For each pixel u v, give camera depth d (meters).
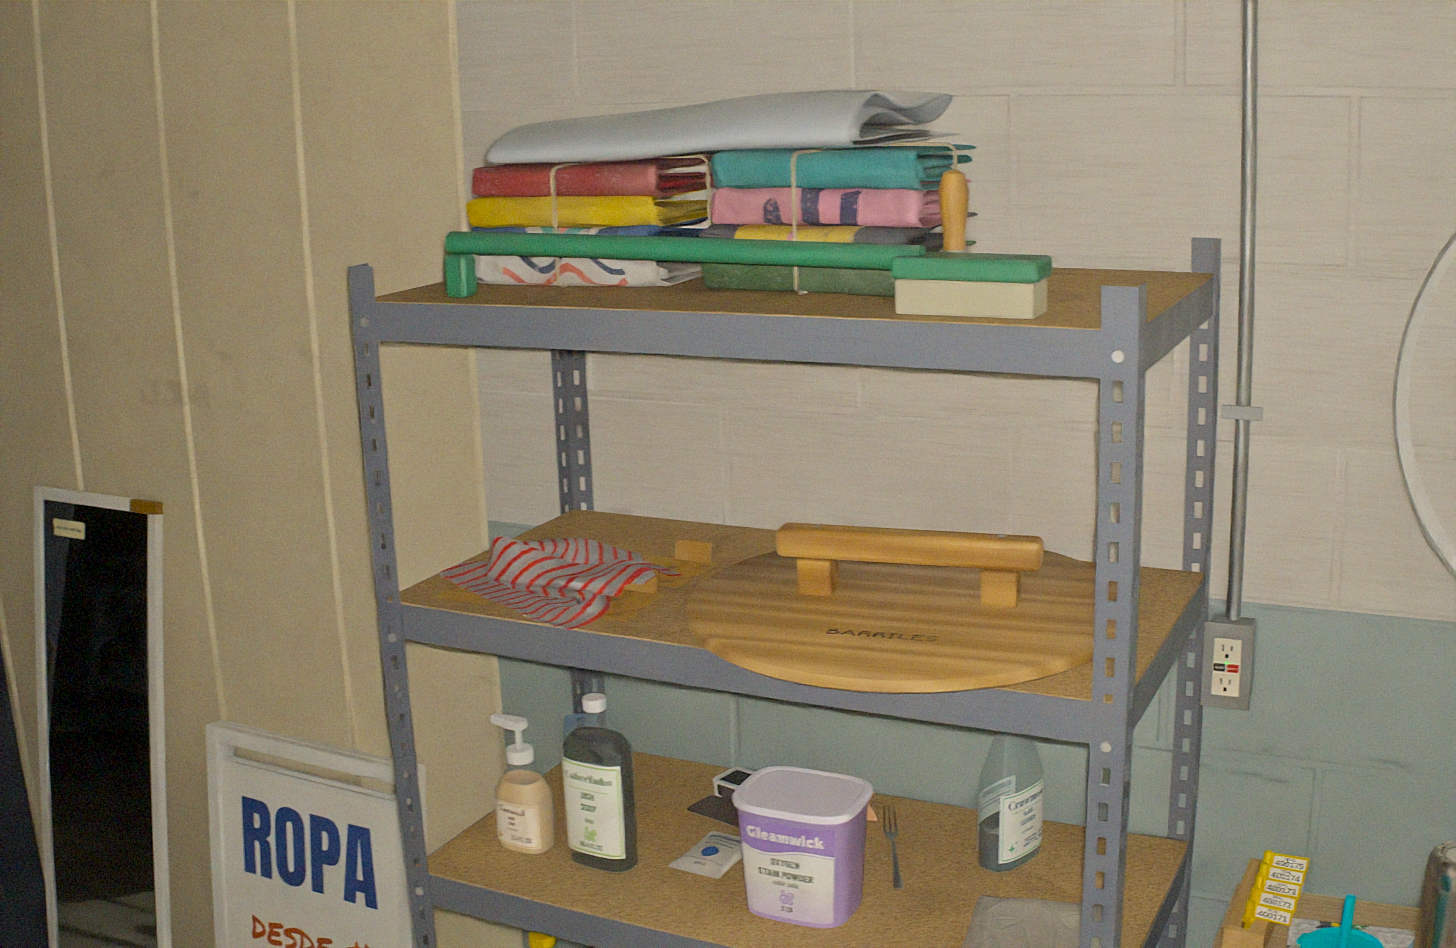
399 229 2.358
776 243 1.629
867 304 1.641
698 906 1.886
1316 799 1.922
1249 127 1.762
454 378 2.372
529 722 2.454
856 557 1.793
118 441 2.743
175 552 2.736
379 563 1.896
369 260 2.396
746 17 2.034
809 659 1.622
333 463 2.518
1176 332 1.603
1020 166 1.918
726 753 2.302
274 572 2.633
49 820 2.904
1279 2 1.735
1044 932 1.778
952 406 2.028
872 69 1.975
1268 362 1.835
